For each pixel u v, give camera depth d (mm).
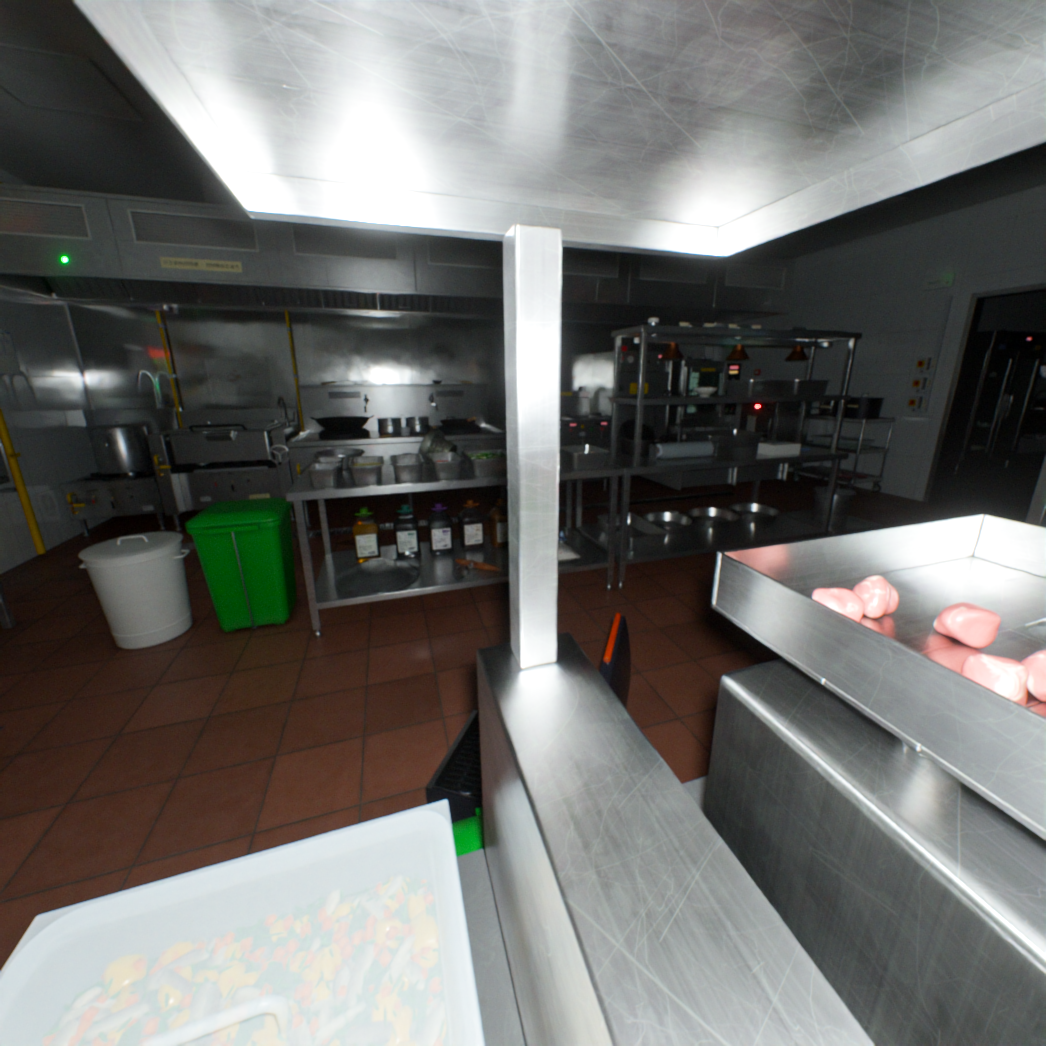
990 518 446
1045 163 3414
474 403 5203
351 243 3457
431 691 1935
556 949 244
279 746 1648
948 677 211
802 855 289
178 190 3838
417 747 1641
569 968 223
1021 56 190
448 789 1396
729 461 2846
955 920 208
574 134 249
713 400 2704
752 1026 180
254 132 245
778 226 343
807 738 287
